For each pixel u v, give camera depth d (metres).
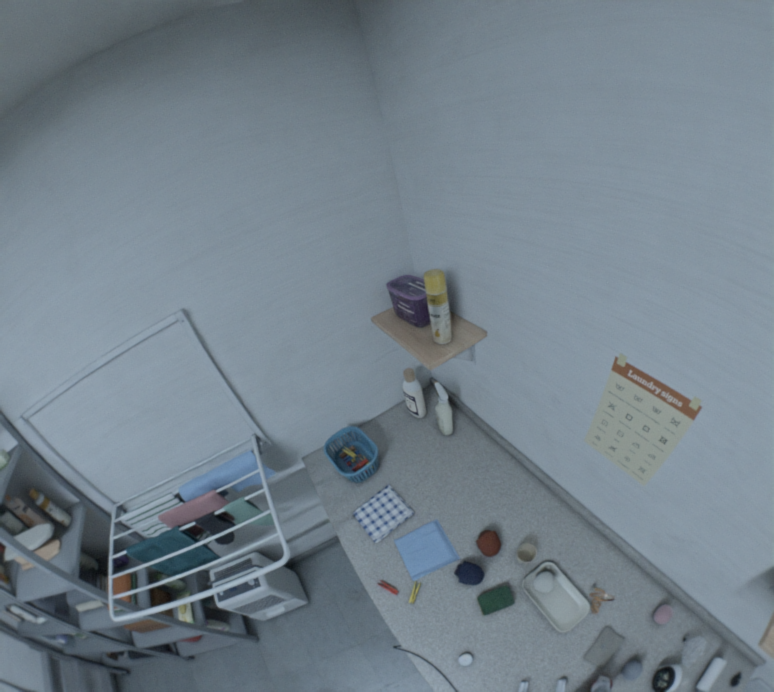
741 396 0.261
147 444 0.819
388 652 1.044
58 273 0.485
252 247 0.778
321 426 1.190
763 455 0.218
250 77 0.551
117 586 0.662
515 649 0.486
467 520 0.858
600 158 0.353
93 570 0.665
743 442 0.261
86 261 0.528
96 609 0.562
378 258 0.999
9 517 0.406
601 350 0.528
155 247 0.631
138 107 0.438
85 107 0.347
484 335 0.866
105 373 0.663
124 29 0.268
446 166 0.680
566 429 0.718
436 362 0.807
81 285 0.541
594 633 0.441
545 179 0.469
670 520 0.441
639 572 0.524
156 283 0.670
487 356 0.926
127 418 0.749
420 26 0.457
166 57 0.405
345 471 1.109
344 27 0.576
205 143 0.584
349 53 0.630
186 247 0.679
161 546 0.670
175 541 0.703
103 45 0.270
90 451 0.694
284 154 0.704
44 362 0.524
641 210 0.337
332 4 0.518
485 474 0.979
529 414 0.849
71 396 0.609
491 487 0.933
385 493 0.991
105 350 0.643
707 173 0.212
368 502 0.973
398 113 0.712
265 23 0.478
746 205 0.178
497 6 0.302
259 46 0.512
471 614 0.607
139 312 0.670
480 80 0.449
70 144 0.370
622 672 0.295
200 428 0.912
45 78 0.206
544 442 0.832
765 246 0.172
